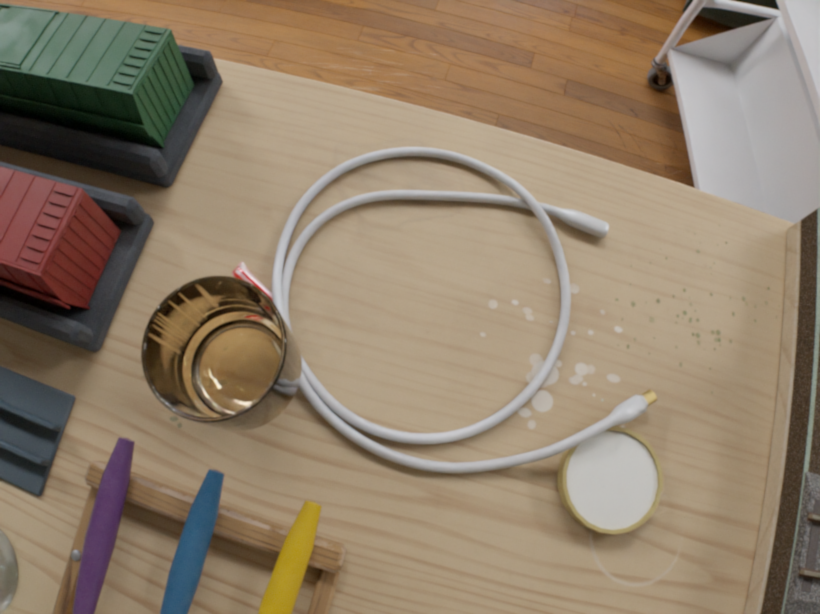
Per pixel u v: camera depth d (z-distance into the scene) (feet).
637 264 1.339
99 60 1.143
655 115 4.633
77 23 1.179
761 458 1.215
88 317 1.185
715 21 5.039
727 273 1.346
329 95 1.434
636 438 1.173
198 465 1.153
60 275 1.056
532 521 1.156
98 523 0.986
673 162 4.502
